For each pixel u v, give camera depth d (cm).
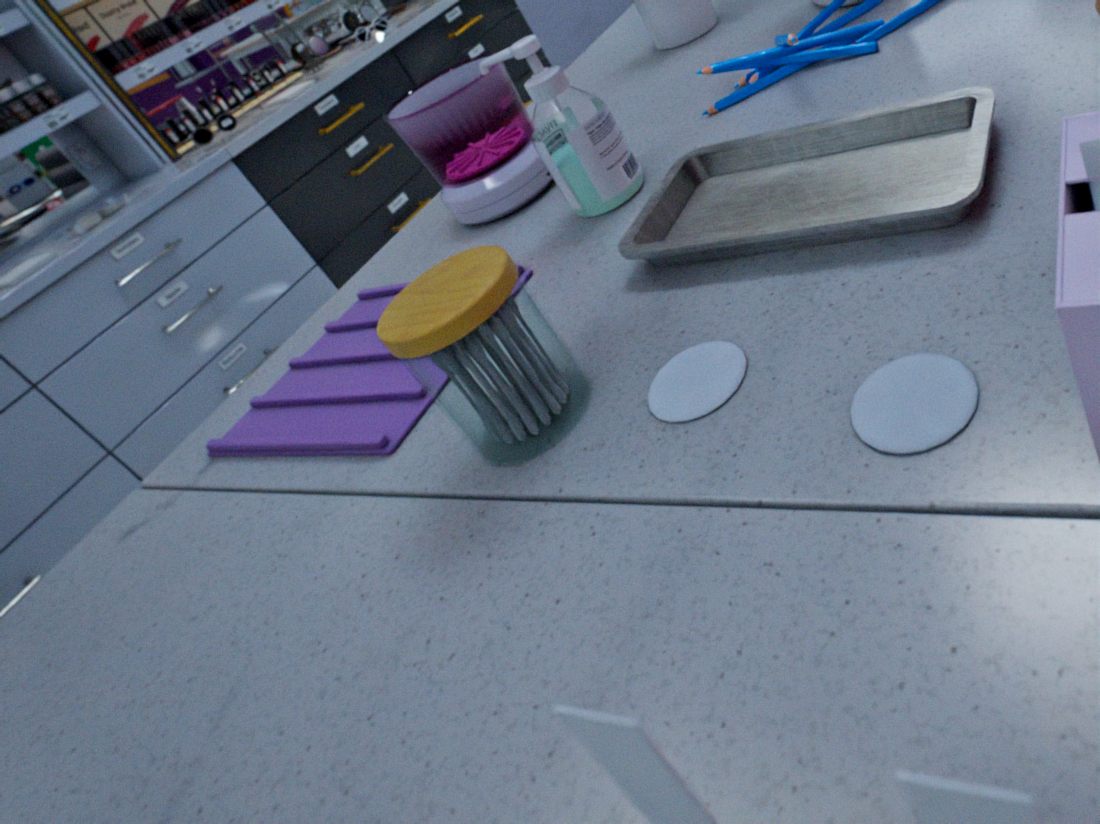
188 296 188.6
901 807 22.9
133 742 37.5
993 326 36.8
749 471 35.7
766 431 37.2
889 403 35.1
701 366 42.6
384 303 66.7
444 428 48.4
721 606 30.6
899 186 49.4
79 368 168.5
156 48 220.8
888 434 33.7
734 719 26.9
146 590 47.3
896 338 38.8
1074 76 52.1
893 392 35.5
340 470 49.3
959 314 38.4
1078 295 25.6
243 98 237.6
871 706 25.5
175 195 188.3
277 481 51.3
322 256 218.9
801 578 30.2
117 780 35.9
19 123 188.5
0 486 155.0
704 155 60.6
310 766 32.3
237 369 195.7
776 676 27.5
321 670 36.4
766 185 56.6
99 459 169.2
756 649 28.6
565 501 39.5
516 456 43.3
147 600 46.4
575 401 45.3
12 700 43.9
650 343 46.9
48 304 165.5
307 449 52.2
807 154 57.2
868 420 34.8
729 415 39.2
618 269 55.9
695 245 49.6
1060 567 26.6
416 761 30.5
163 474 58.6
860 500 32.1
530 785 27.9
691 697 28.1
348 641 37.2
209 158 196.1
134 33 220.4
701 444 38.3
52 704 42.2
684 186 59.8
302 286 212.8
